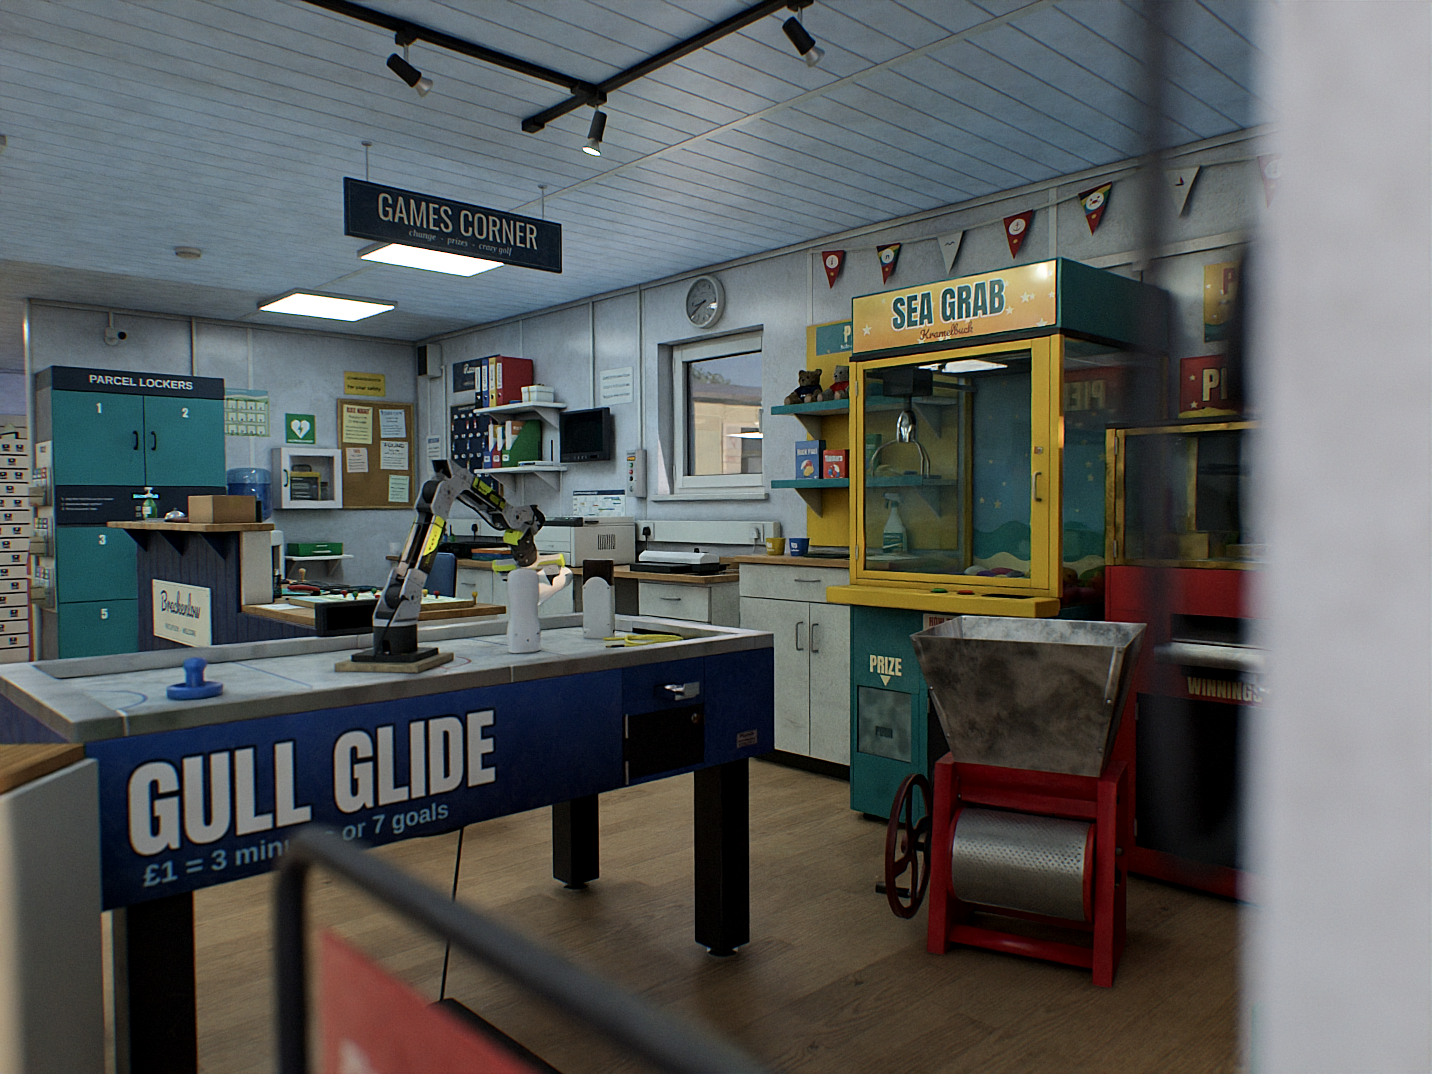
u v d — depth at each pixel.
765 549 5.058
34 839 1.323
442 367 7.303
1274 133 0.200
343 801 1.834
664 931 2.721
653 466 5.663
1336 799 0.196
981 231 4.132
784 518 4.960
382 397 7.442
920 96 3.107
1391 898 0.190
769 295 4.990
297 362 7.023
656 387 5.625
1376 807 0.191
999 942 2.546
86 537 5.799
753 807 3.838
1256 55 2.837
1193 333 3.541
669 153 3.586
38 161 3.638
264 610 3.898
